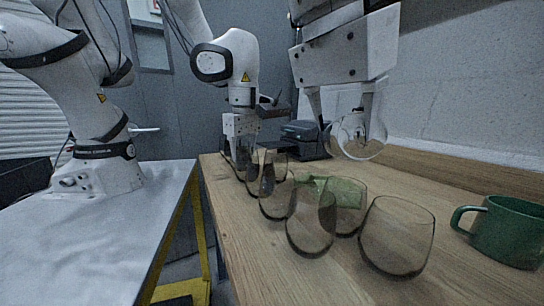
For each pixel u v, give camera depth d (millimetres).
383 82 186
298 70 252
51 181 416
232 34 387
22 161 1635
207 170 650
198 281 943
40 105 1920
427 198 468
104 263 252
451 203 445
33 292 212
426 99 581
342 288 234
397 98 659
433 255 288
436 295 226
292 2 183
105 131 404
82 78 344
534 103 403
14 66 284
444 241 318
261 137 1254
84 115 374
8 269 241
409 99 625
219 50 384
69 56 318
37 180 1537
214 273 1140
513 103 428
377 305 214
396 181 574
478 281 245
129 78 471
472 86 485
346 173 637
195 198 772
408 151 641
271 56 1107
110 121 408
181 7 421
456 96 516
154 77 848
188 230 1190
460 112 513
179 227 1152
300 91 1198
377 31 157
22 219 345
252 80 429
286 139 832
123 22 739
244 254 285
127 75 458
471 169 501
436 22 536
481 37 461
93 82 362
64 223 335
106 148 409
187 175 570
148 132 904
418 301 219
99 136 399
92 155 401
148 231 316
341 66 191
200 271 1153
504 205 302
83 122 378
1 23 262
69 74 326
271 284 238
